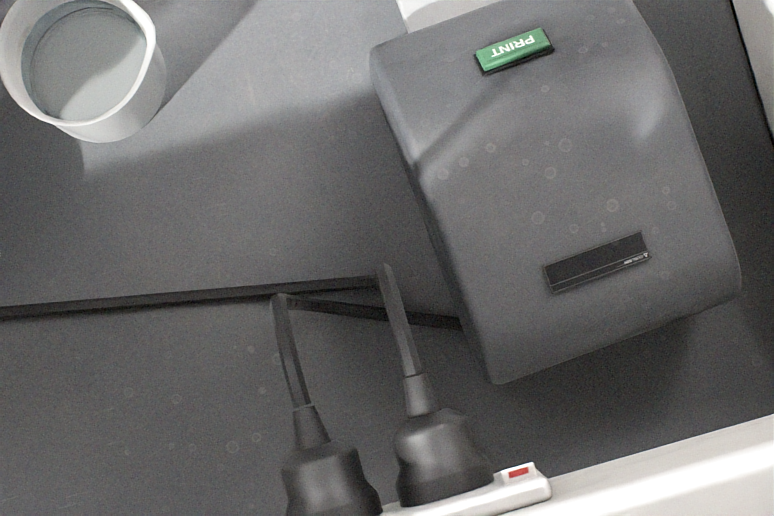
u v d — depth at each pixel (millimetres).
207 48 1004
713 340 996
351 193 1000
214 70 1003
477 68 898
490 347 876
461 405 994
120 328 997
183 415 994
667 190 874
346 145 1001
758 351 996
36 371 996
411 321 989
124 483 993
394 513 689
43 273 998
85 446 994
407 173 973
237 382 995
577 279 871
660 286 877
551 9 915
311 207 1000
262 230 999
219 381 995
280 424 994
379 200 1000
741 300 997
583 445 993
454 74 899
